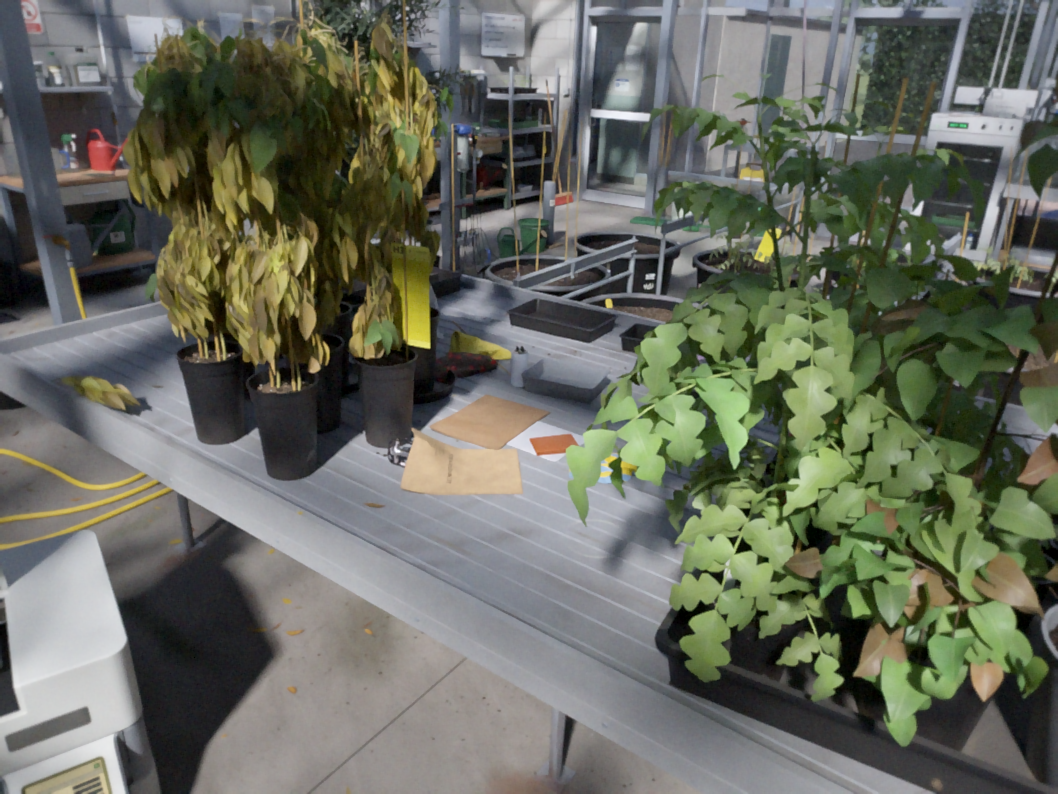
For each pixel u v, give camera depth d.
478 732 2.125
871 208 1.167
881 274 0.932
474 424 2.118
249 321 1.660
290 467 1.811
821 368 0.829
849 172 0.884
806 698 1.124
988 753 1.165
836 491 1.141
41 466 3.322
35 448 3.492
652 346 1.045
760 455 1.323
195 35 1.697
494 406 2.232
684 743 1.177
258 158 1.473
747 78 13.147
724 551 1.021
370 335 1.796
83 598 1.822
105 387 2.069
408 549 1.595
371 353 1.851
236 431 1.990
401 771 2.003
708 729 1.140
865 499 0.946
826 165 0.980
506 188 8.855
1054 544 1.565
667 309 4.658
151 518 3.015
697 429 0.944
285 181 1.752
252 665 2.325
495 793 1.953
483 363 2.471
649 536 1.666
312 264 1.645
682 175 8.729
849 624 1.414
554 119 9.325
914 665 0.953
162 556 2.798
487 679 2.304
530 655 1.324
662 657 1.334
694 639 0.989
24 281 5.491
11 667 1.734
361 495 1.780
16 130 3.675
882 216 1.260
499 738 2.109
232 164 1.510
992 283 0.834
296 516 1.629
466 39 8.439
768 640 1.186
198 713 2.154
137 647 2.378
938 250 1.315
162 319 2.839
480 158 9.071
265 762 2.015
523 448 2.006
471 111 8.800
